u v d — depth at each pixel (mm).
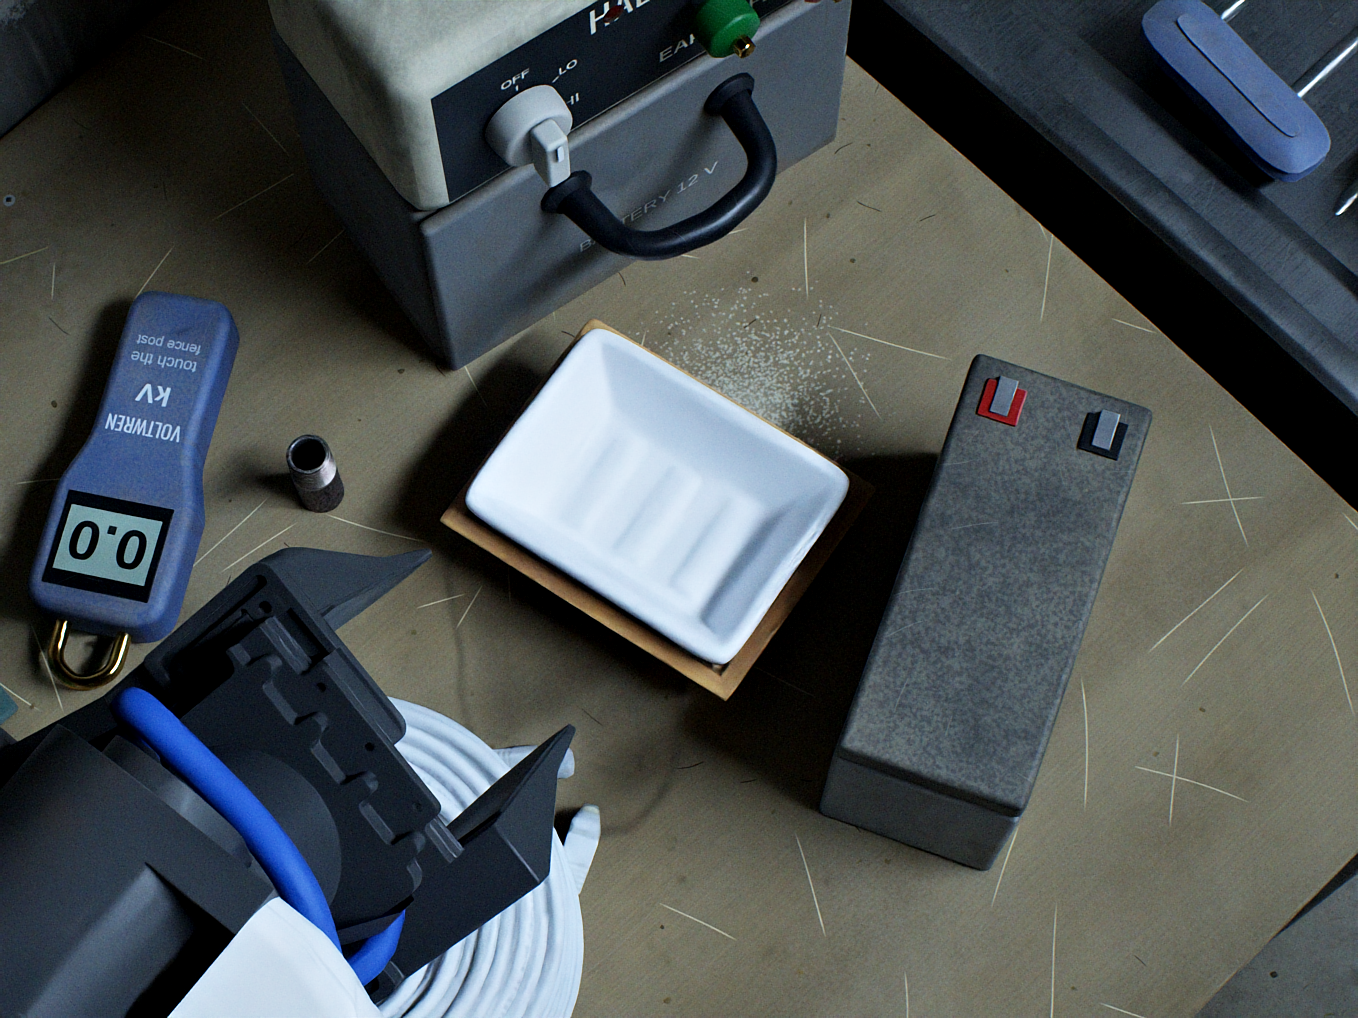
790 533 856
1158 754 851
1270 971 1658
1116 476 790
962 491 797
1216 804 842
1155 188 899
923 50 948
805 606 889
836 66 885
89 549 909
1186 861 838
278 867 529
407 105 749
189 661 661
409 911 661
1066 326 909
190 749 532
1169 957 828
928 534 794
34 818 488
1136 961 829
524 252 877
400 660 905
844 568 891
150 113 997
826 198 940
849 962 845
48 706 920
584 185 846
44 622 931
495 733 891
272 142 984
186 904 484
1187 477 883
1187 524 877
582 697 890
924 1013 835
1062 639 775
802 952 848
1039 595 781
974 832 803
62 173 994
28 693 923
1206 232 891
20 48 973
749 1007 845
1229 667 857
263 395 948
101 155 994
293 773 635
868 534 894
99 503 915
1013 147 944
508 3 743
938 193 934
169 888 482
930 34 936
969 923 843
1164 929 831
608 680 891
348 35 753
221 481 939
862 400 911
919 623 784
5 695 919
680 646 855
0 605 936
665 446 892
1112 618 870
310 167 948
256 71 996
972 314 916
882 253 929
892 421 907
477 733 892
